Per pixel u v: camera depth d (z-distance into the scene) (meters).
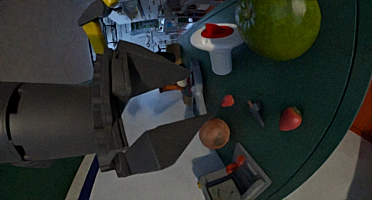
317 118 0.065
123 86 0.057
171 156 0.051
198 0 0.419
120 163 0.070
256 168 0.154
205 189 0.203
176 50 0.674
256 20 0.053
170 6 1.882
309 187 0.153
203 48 0.138
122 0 1.436
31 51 0.405
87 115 0.051
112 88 0.052
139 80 0.106
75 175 0.233
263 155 0.147
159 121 0.571
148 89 0.124
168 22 2.196
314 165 0.062
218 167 0.307
